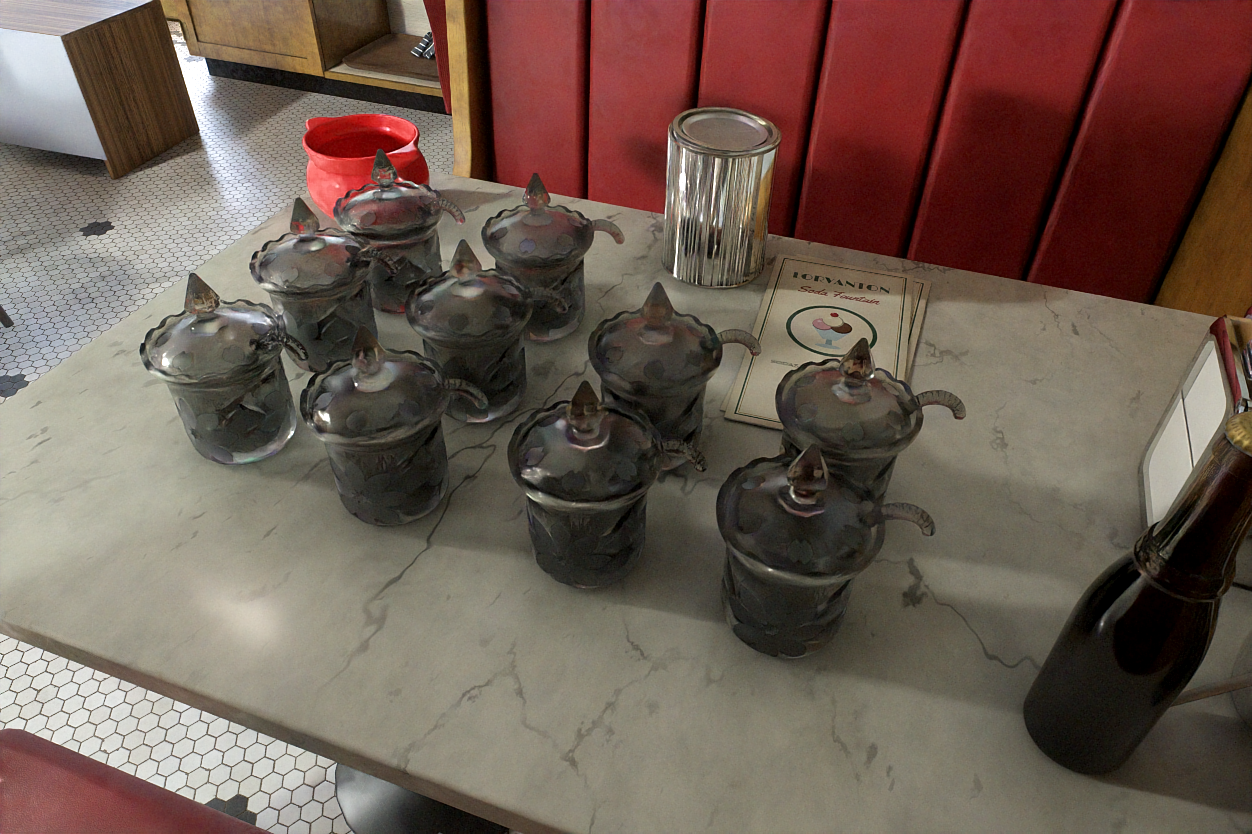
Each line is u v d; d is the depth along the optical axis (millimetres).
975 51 1160
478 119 1443
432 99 3108
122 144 2671
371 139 981
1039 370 783
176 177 2700
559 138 1430
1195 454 582
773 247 942
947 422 724
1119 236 1226
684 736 504
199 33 3211
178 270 2286
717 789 480
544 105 1407
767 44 1243
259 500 638
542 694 522
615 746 498
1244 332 577
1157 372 784
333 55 3155
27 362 1972
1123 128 1151
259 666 532
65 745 1278
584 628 559
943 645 556
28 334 2054
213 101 3177
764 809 472
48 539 605
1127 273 1249
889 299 861
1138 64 1107
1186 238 1194
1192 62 1087
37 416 704
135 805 750
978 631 564
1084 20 1101
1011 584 595
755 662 543
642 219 984
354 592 577
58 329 2072
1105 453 699
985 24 1139
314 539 611
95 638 545
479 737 500
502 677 530
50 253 2336
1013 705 524
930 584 593
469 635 553
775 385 752
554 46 1348
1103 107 1146
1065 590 592
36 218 2481
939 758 497
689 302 855
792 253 933
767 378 759
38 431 690
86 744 1279
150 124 2759
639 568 598
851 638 558
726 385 755
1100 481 674
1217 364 586
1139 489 662
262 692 519
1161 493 623
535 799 473
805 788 482
